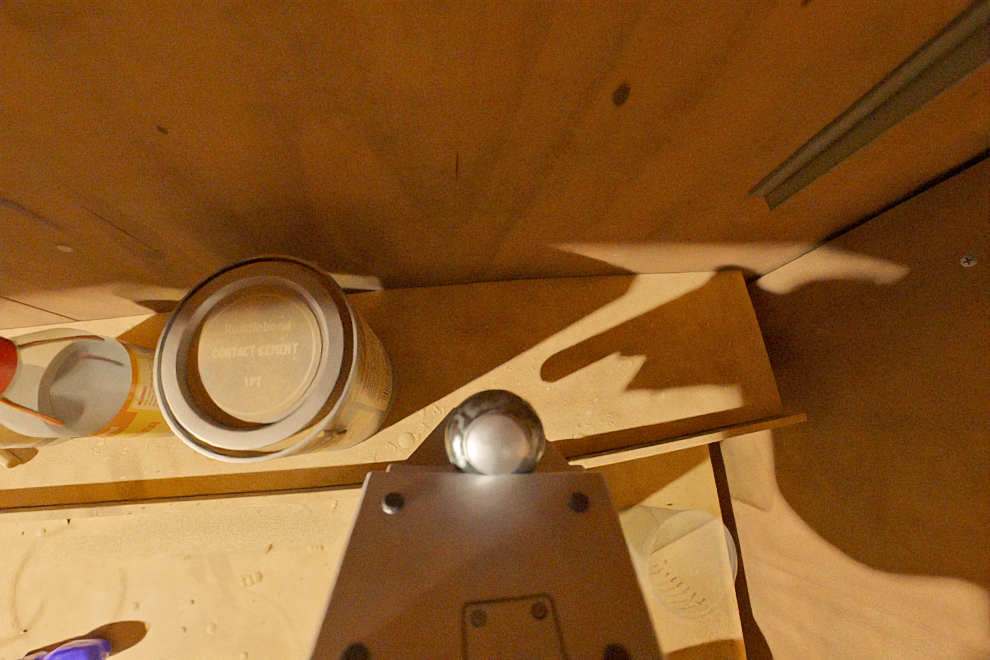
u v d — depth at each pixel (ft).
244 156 0.356
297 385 0.402
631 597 0.230
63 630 0.748
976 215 0.466
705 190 0.525
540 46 0.284
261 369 0.402
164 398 0.378
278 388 0.398
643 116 0.372
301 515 0.905
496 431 0.331
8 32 0.198
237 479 0.631
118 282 0.556
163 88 0.264
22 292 0.528
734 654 0.906
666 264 0.813
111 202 0.377
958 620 0.504
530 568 0.253
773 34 0.278
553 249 0.685
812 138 0.415
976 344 0.482
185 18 0.218
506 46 0.282
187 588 0.819
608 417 0.744
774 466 0.919
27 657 0.695
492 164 0.434
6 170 0.301
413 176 0.437
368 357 0.476
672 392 0.775
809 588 0.803
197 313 0.404
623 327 0.806
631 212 0.576
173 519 0.859
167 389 0.371
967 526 0.498
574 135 0.396
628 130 0.393
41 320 0.644
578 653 0.200
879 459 0.643
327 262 0.619
